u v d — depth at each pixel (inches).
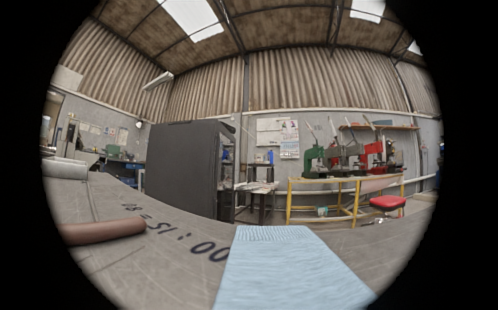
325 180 55.80
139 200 4.80
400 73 61.70
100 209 2.48
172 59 137.50
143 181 127.49
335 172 62.49
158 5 55.49
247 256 2.12
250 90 124.40
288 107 109.36
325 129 92.34
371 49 75.82
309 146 95.08
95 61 56.43
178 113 157.21
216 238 2.99
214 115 134.64
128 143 110.69
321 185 86.46
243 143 114.04
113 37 64.55
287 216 59.02
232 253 2.23
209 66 155.09
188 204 25.10
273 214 81.02
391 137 66.31
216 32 105.00
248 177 76.07
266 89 119.54
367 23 49.97
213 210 24.99
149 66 128.08
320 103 97.82
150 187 27.64
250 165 76.77
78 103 49.92
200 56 139.24
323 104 98.54
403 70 59.11
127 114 106.74
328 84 97.34
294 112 103.75
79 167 4.10
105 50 61.98
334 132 67.26
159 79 96.26
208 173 25.54
